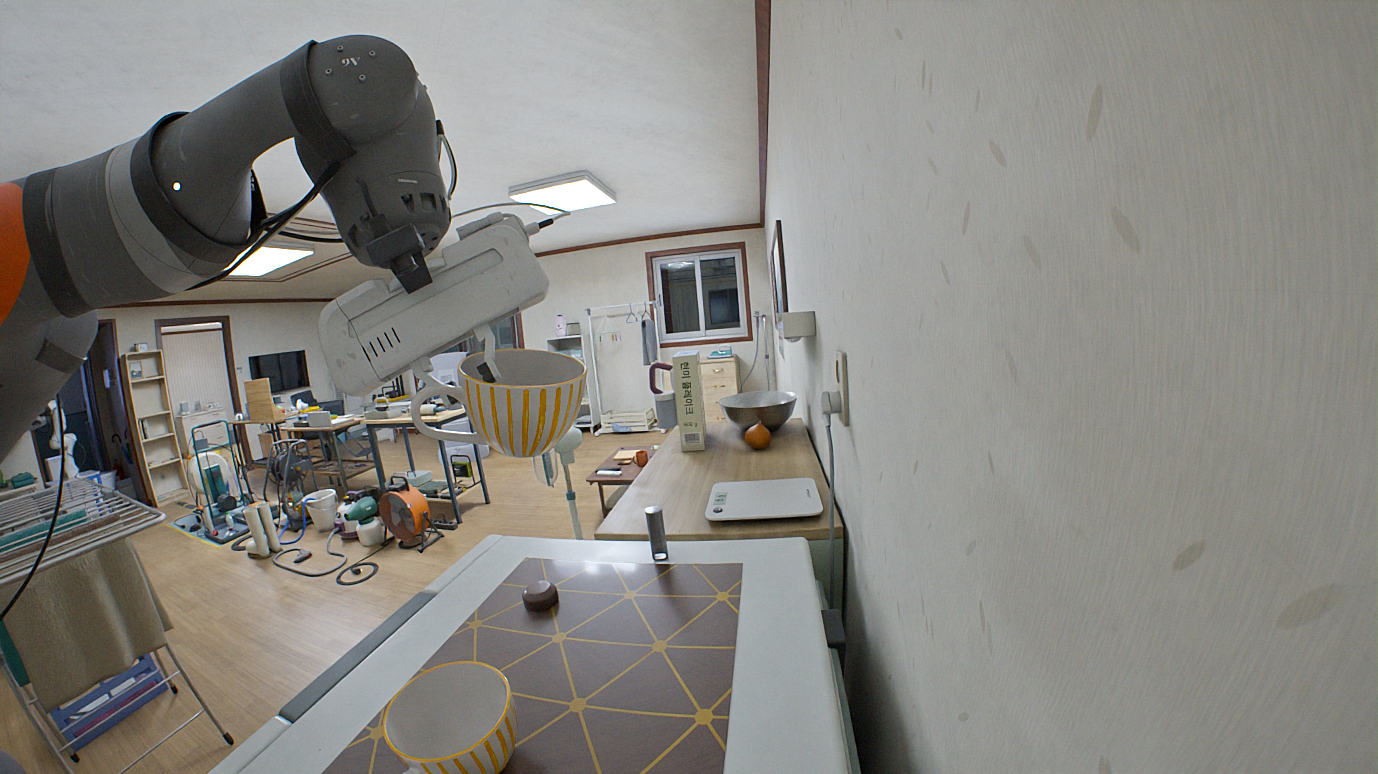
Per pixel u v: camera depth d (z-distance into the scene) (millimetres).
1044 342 162
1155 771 69
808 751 267
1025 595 173
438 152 331
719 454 1150
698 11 1160
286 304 4408
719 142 2344
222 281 2728
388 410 2603
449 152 340
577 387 323
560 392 305
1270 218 52
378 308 278
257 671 978
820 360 955
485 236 317
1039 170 147
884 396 445
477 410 288
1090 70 101
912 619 350
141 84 511
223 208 185
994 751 173
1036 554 167
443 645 389
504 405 284
